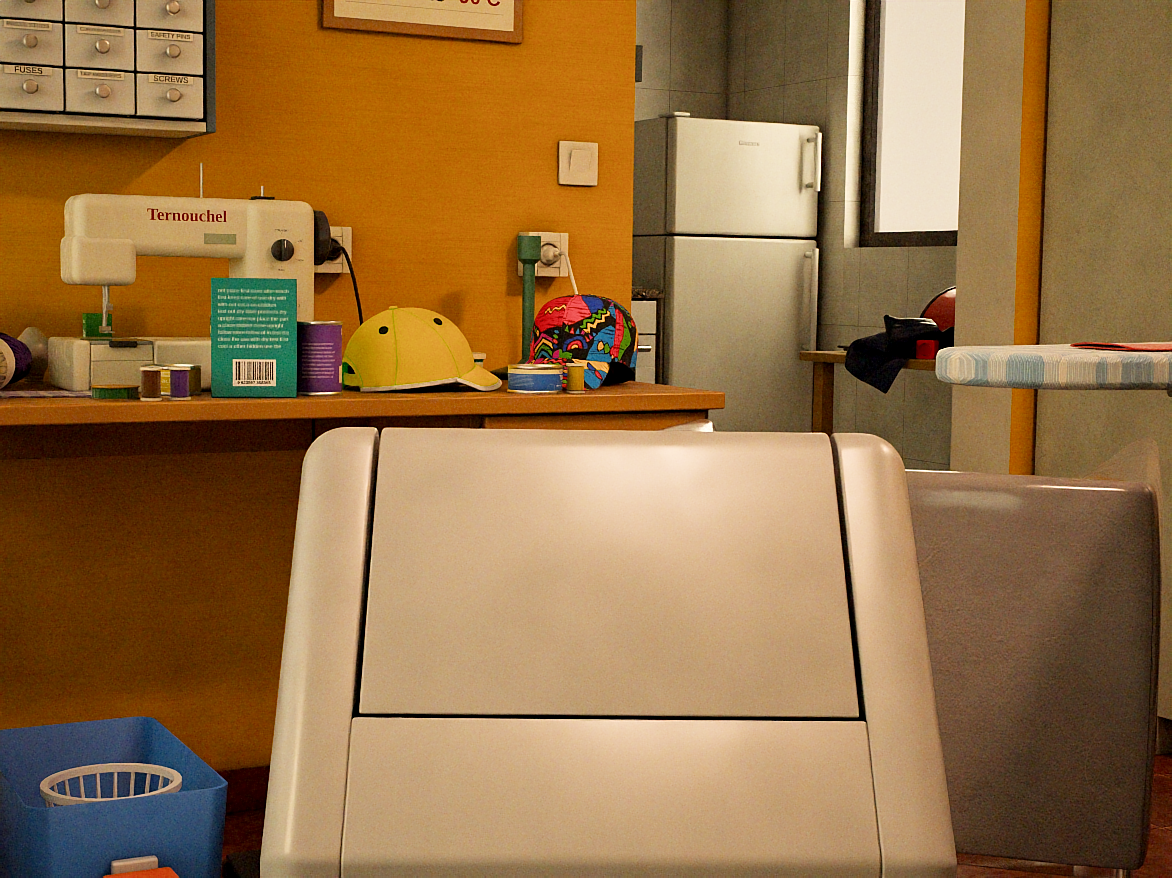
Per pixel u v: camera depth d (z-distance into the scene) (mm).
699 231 5735
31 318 2943
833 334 5927
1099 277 3749
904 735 932
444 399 2673
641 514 1007
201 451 2994
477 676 944
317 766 912
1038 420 3925
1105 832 2000
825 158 5938
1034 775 2014
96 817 2359
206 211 2741
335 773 910
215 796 2431
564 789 908
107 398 2497
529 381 2765
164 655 3094
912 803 910
